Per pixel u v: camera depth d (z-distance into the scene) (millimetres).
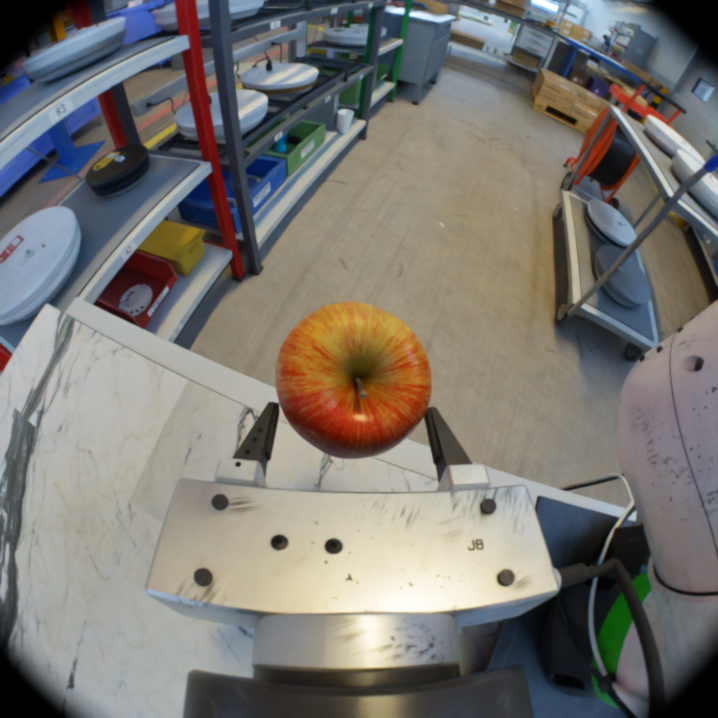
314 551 96
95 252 627
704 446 93
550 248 1622
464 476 131
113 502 270
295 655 62
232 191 1328
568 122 2739
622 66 2705
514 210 1726
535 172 2002
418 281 1391
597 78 3127
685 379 109
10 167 1322
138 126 1891
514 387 1226
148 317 912
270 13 665
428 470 328
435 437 155
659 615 115
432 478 326
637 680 112
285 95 1089
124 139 807
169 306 1018
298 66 1135
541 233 1669
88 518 257
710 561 84
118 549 251
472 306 1368
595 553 262
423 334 1281
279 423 331
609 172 1605
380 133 1946
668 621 101
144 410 317
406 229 1525
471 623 98
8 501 239
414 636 66
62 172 1600
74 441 288
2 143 253
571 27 5641
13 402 290
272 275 1329
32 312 514
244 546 94
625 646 141
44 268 497
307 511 107
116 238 649
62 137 1454
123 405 316
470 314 1348
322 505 110
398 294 1350
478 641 250
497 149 2069
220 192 915
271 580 86
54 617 197
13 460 261
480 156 1970
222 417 326
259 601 80
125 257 659
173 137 933
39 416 291
